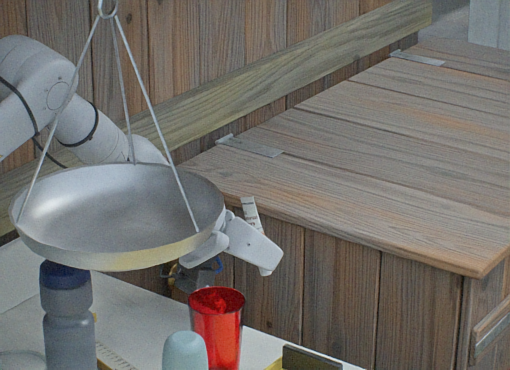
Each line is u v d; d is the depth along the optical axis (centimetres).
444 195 216.7
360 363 214.6
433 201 214.1
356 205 212.6
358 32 274.9
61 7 199.2
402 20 291.1
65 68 150.9
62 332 167.1
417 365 207.2
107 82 213.5
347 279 210.1
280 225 215.0
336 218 207.8
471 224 205.6
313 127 246.8
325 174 224.9
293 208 211.5
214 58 238.1
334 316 214.5
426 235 201.8
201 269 189.9
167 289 243.4
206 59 236.0
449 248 197.4
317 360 176.6
